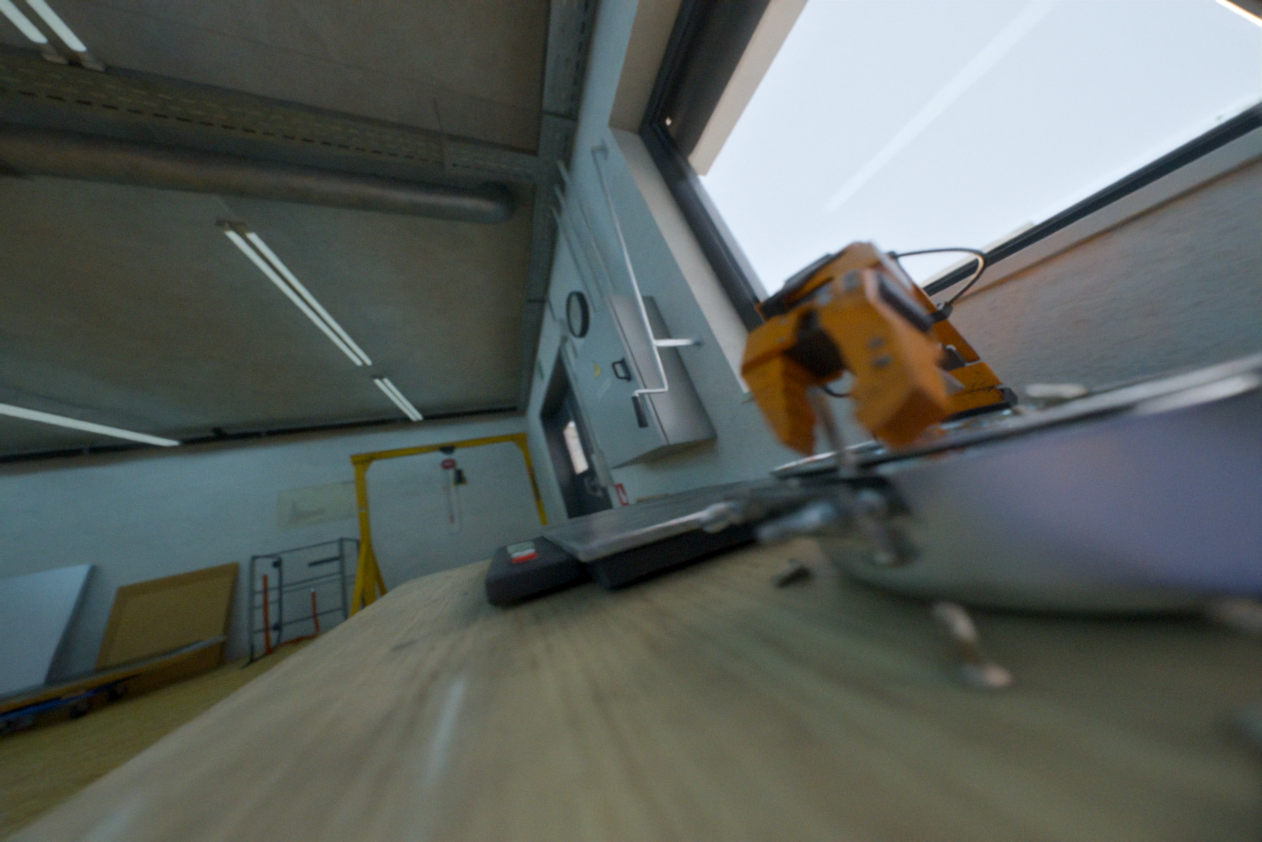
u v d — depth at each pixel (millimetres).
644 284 1092
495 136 1487
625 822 62
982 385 286
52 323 1939
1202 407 80
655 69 976
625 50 922
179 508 3506
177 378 2705
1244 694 60
